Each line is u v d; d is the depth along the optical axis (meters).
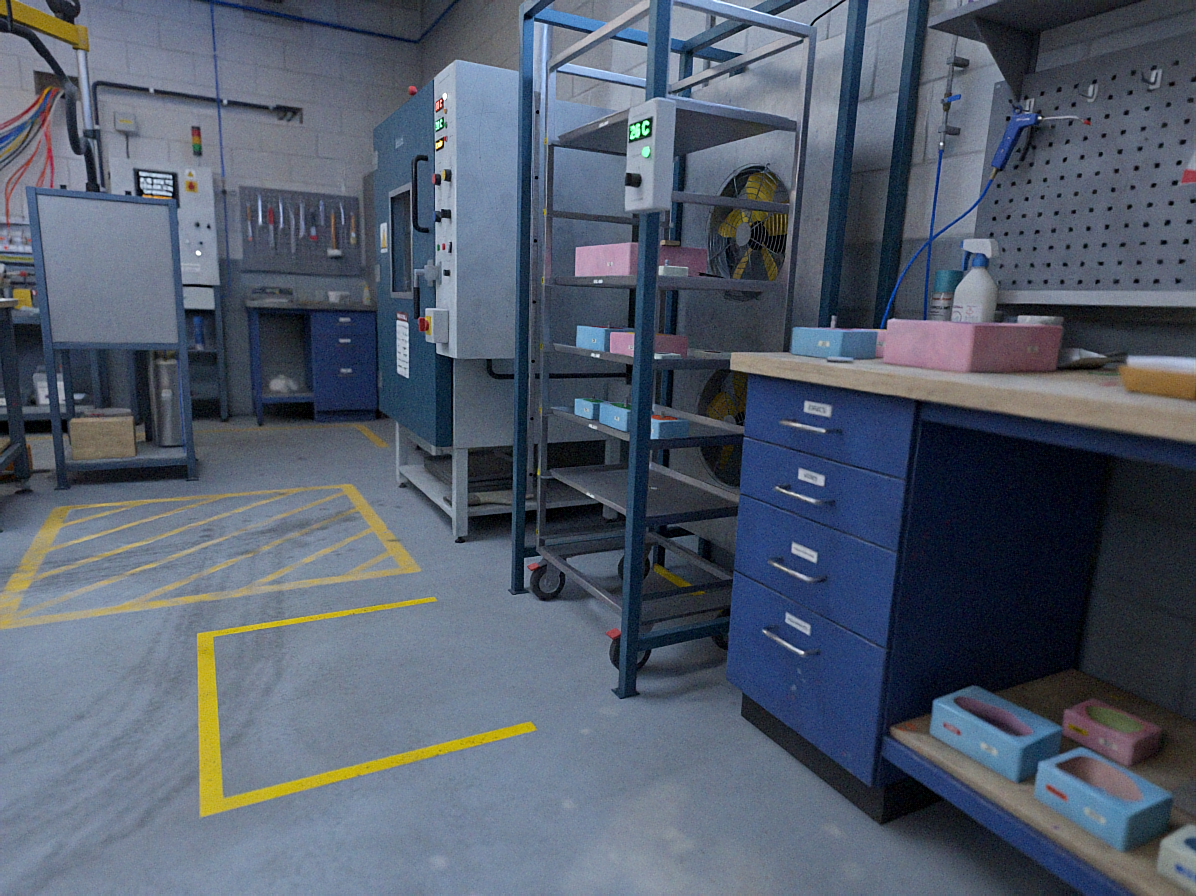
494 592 2.603
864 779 1.468
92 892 1.277
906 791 1.525
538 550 2.551
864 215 2.228
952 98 1.881
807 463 1.553
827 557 1.519
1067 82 1.685
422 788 1.563
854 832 1.484
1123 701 1.575
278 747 1.686
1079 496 1.603
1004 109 1.814
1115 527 1.668
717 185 2.454
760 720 1.816
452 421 3.000
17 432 3.541
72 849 1.370
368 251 6.049
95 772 1.583
